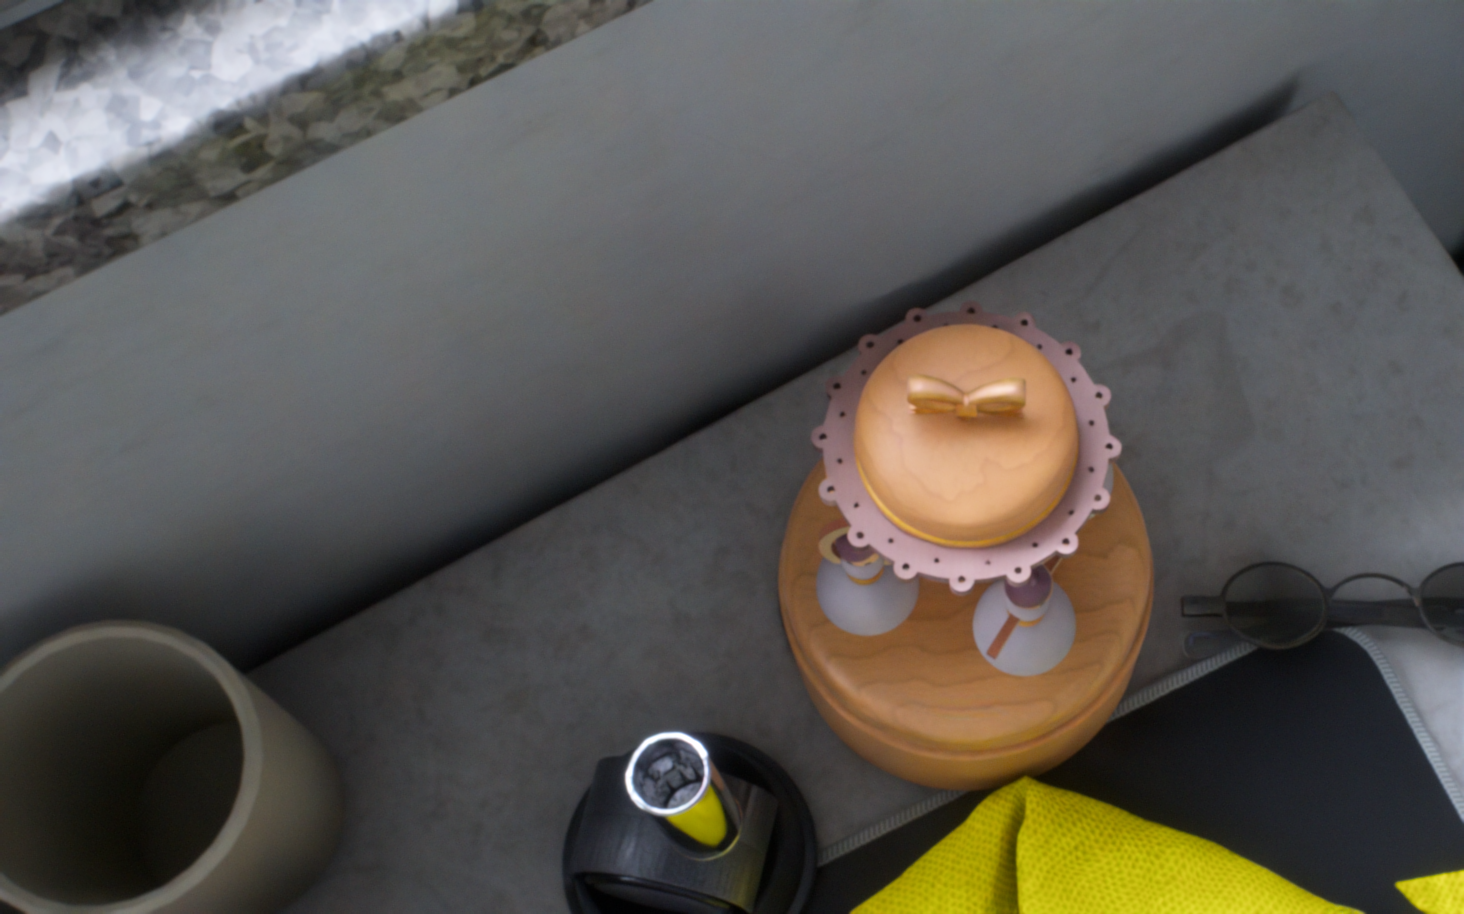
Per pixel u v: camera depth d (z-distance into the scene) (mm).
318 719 508
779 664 520
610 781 460
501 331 438
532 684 514
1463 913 507
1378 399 553
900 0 405
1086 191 569
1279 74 572
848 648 461
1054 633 431
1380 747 520
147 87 283
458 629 517
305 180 344
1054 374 387
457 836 502
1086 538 472
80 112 281
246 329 377
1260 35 536
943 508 375
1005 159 513
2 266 283
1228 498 542
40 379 353
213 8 287
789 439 538
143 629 425
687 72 383
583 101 372
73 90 282
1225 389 551
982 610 434
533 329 447
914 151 476
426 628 516
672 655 519
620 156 398
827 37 402
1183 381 551
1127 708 519
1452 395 555
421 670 513
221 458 418
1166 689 521
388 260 384
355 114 298
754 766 488
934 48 433
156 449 399
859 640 461
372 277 386
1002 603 430
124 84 283
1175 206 566
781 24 387
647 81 378
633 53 366
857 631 439
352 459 454
